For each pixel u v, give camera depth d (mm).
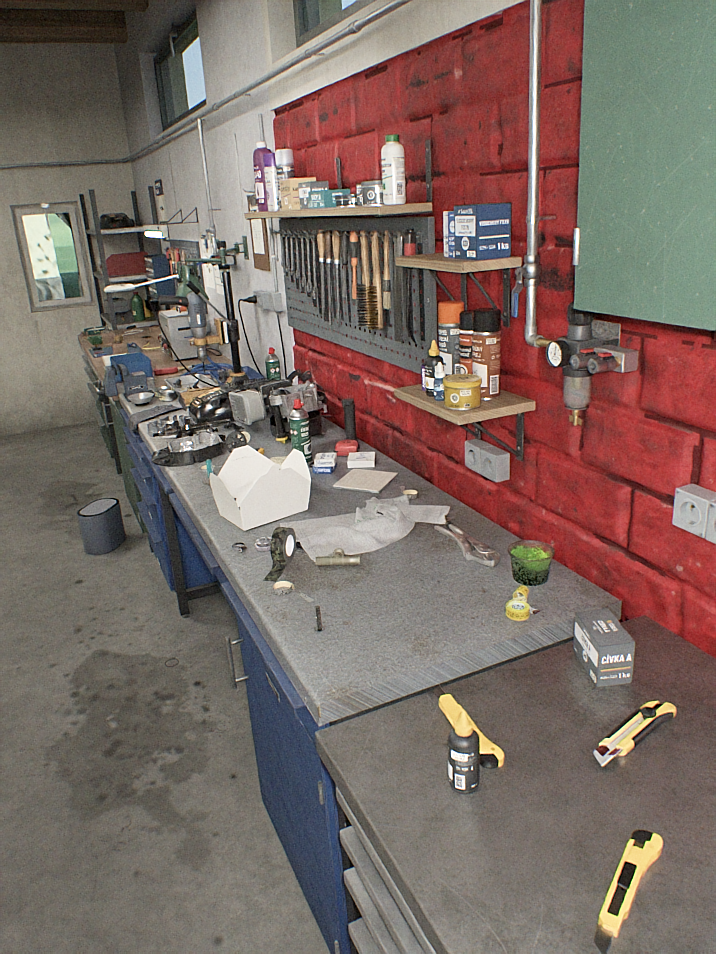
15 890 1936
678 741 1084
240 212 3411
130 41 5027
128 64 5256
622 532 1473
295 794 1599
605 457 1463
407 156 1934
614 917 812
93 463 5333
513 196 1562
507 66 1495
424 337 1995
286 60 2544
